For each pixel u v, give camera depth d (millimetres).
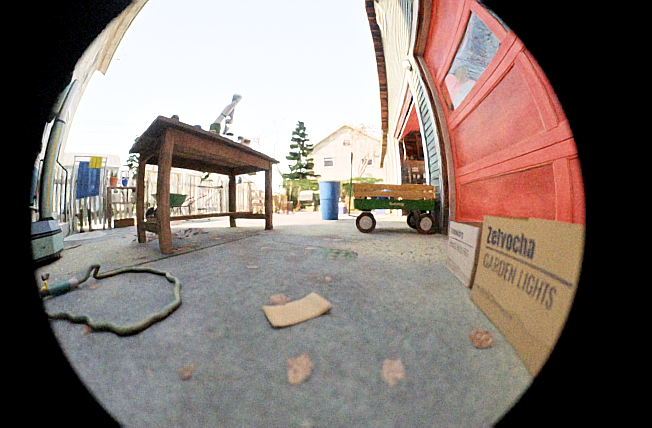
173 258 731
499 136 495
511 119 335
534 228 111
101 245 701
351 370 202
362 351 244
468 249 406
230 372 186
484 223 293
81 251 449
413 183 4552
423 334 251
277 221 2977
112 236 1079
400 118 2907
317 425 103
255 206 6242
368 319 344
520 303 114
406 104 2317
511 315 129
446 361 159
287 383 180
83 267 303
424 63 1120
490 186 695
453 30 363
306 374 197
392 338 265
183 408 85
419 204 1436
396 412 102
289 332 312
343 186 8256
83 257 390
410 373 166
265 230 1865
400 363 193
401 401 118
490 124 549
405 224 2279
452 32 392
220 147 1177
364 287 514
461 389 87
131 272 457
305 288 527
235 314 362
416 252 857
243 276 607
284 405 137
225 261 769
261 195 7116
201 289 464
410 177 4340
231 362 209
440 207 1380
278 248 1063
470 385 83
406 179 4394
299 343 278
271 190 1928
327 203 3085
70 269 214
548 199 186
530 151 259
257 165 1667
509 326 122
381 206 1569
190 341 233
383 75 3195
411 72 1467
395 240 1218
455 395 83
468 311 266
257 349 253
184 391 116
